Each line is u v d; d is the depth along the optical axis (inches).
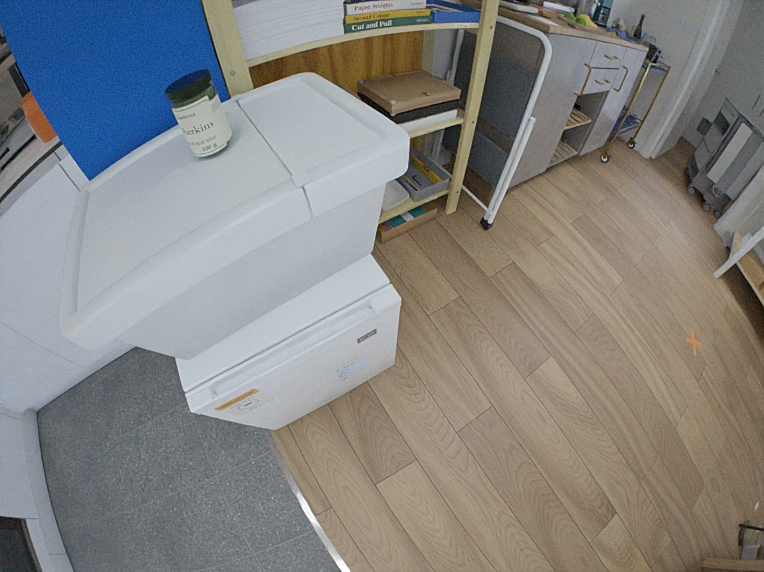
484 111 40.14
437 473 32.97
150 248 12.06
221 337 20.27
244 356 20.22
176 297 13.95
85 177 17.99
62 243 19.86
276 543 27.74
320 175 13.54
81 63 10.31
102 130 15.14
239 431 35.45
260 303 20.10
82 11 7.53
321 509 30.59
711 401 32.53
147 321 13.61
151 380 38.34
